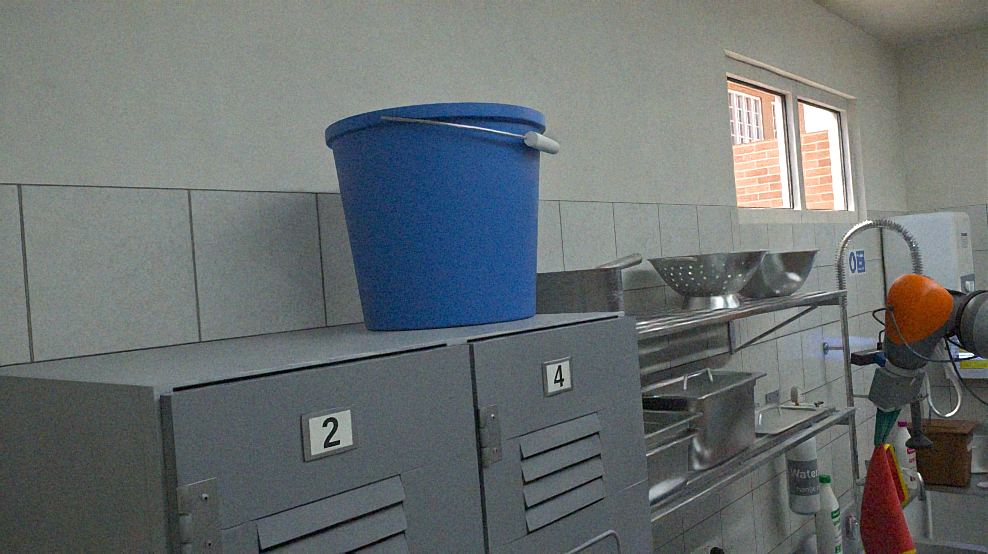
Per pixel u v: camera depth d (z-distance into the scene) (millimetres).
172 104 1028
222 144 1078
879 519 1858
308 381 623
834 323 2831
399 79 1329
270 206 1127
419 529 700
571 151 1687
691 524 1973
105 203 956
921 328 1709
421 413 710
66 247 919
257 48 1128
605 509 914
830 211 2965
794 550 2412
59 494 669
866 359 1841
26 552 729
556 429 856
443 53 1412
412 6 1362
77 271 927
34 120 902
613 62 1834
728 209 2238
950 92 3531
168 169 1019
